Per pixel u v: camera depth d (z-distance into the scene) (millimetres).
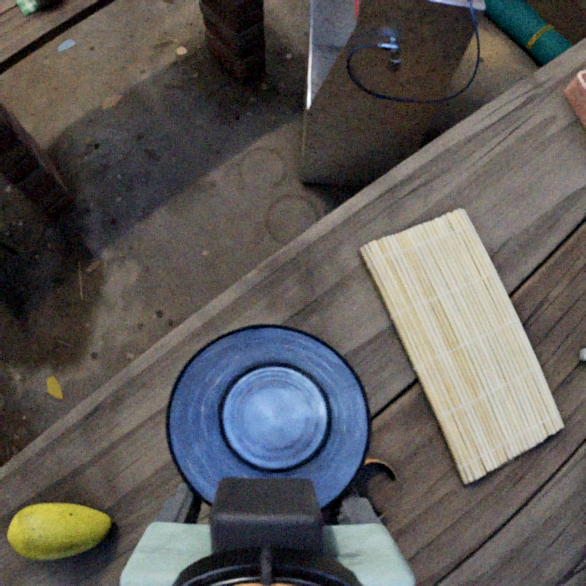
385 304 451
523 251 474
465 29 820
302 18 1720
